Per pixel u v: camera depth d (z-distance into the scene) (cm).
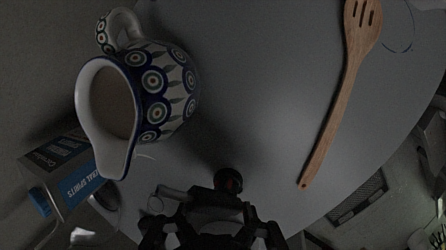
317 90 20.8
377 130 20.4
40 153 15.9
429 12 11.6
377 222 123.8
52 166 14.1
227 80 22.6
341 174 23.5
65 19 13.1
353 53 17.2
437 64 14.1
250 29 20.1
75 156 17.0
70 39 15.8
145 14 21.6
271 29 19.7
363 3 15.7
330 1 16.9
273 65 21.0
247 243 15.8
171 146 27.1
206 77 23.0
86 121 13.8
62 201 13.5
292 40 19.6
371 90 19.1
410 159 99.5
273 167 25.1
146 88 13.0
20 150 15.5
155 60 14.0
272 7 18.8
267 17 19.3
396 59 16.8
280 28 19.4
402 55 16.3
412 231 119.5
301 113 22.1
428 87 16.0
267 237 17.0
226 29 20.6
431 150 49.4
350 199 121.3
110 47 12.5
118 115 20.2
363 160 22.2
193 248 12.7
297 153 23.8
